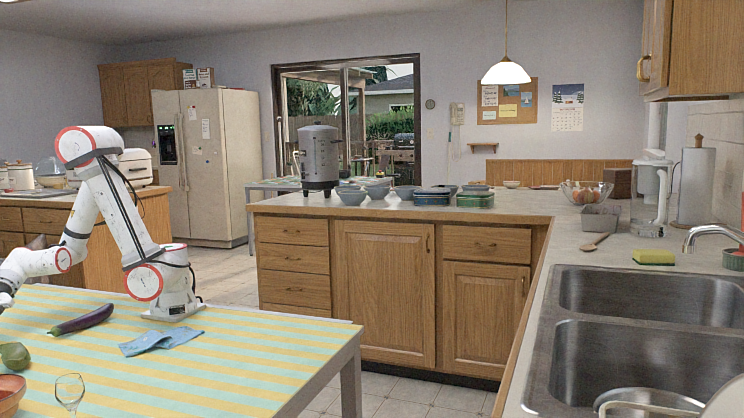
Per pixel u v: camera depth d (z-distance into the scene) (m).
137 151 3.630
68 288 2.033
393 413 2.383
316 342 1.459
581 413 0.705
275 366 1.318
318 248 2.681
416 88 5.425
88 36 6.034
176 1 4.526
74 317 1.701
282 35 5.858
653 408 0.485
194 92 5.488
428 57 5.285
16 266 1.547
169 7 4.738
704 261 1.446
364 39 5.507
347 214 2.561
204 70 5.924
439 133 5.367
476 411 2.381
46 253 1.564
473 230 2.363
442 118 5.331
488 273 2.369
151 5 4.642
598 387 1.042
